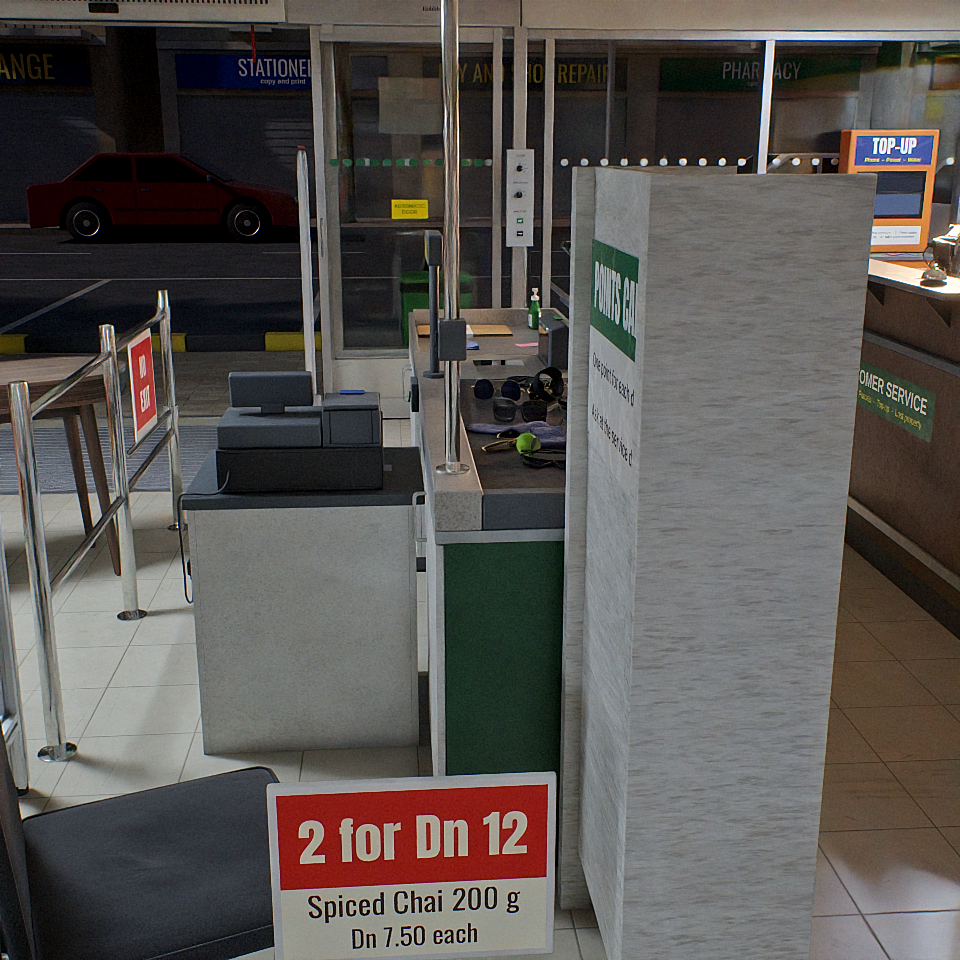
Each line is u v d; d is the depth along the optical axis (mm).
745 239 1502
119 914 1689
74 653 3672
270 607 2964
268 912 1708
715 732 1692
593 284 2048
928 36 6575
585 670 2255
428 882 926
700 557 1616
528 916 942
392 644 3019
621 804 1746
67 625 3886
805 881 1773
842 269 1523
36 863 1820
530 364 3767
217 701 3022
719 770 1709
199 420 6794
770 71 6554
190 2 5843
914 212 6597
